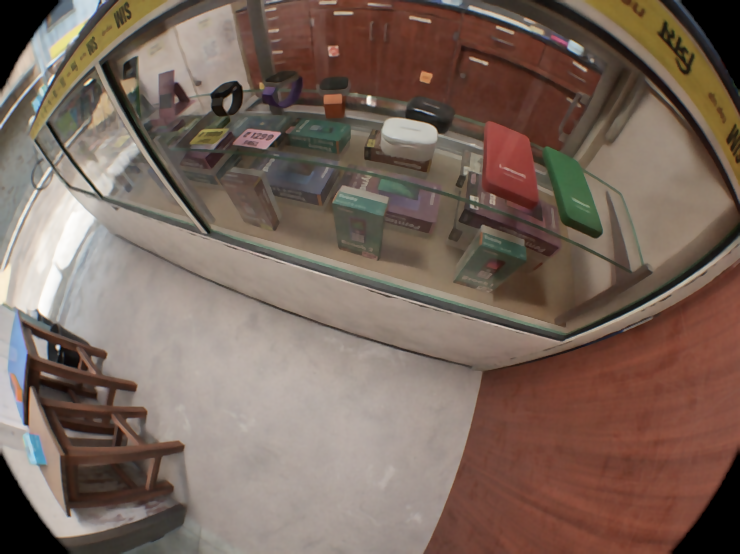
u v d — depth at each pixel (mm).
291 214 464
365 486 625
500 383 638
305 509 575
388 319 540
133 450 387
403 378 786
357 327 700
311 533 530
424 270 421
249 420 701
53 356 478
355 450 680
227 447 649
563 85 780
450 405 746
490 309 372
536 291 284
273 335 833
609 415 224
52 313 984
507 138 271
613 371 254
